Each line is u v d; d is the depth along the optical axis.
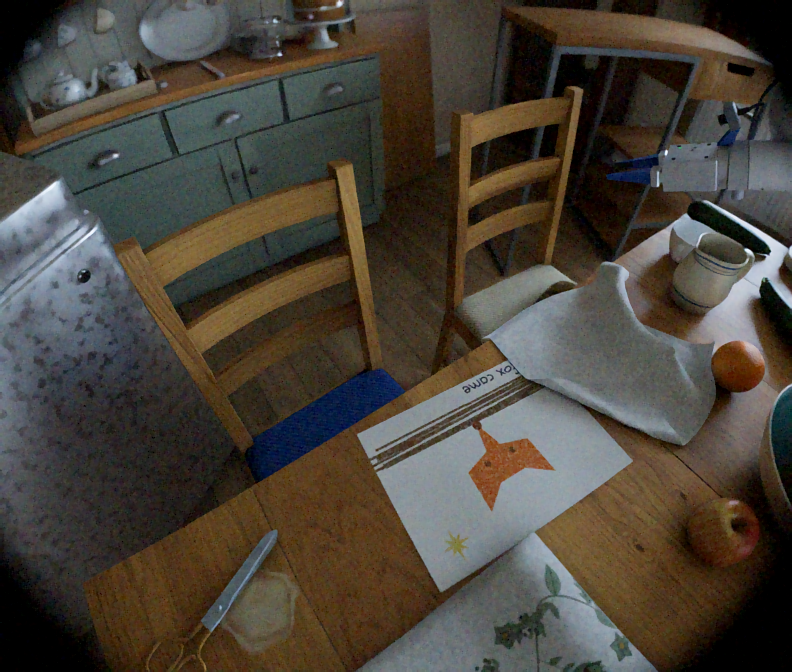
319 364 1.531
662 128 1.874
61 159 1.112
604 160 2.570
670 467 0.485
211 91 1.275
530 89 2.397
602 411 0.536
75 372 0.679
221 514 0.463
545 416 0.541
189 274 1.641
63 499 0.718
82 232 0.641
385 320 1.676
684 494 0.460
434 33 2.073
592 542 0.432
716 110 1.820
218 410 0.735
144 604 0.393
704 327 0.641
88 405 0.722
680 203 1.800
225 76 1.265
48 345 0.618
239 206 0.598
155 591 0.403
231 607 0.396
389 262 1.927
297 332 0.792
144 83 1.154
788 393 0.450
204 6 1.394
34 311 0.581
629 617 0.377
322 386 1.465
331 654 0.368
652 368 0.560
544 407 0.551
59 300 0.618
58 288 0.611
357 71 1.509
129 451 0.850
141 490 0.915
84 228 0.649
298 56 1.391
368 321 0.859
